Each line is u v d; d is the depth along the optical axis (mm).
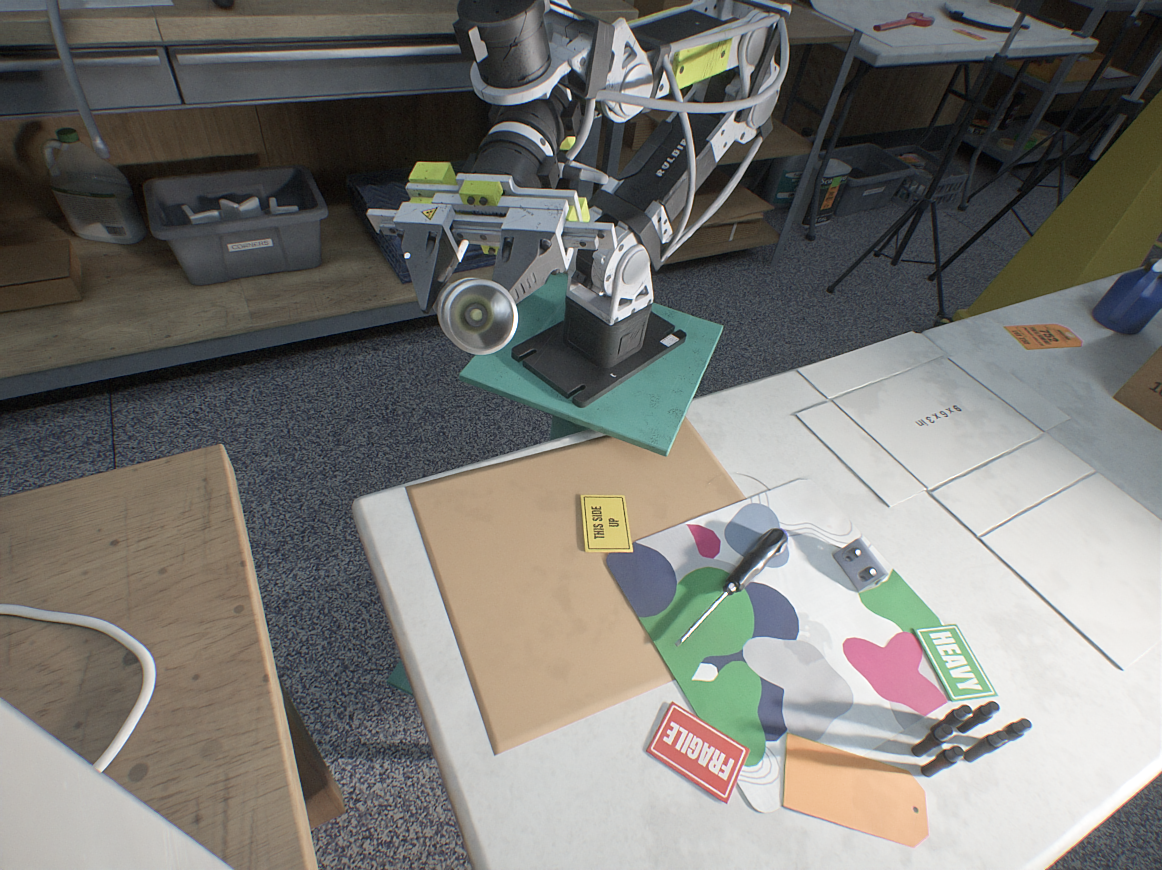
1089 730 612
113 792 190
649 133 2039
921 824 538
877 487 790
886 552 728
